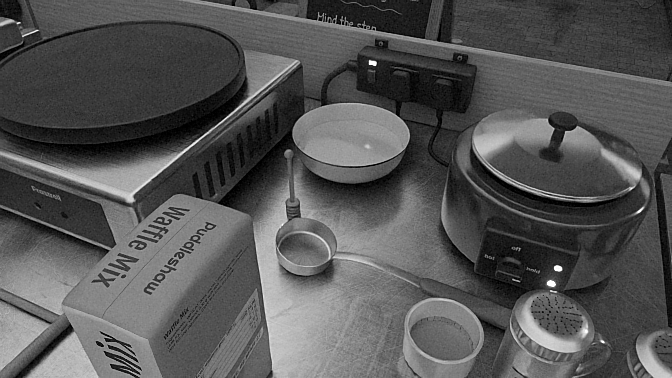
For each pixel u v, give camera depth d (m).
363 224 0.680
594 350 0.529
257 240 0.653
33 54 0.742
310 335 0.539
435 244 0.651
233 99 0.697
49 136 0.583
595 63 3.126
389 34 0.828
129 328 0.292
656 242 0.659
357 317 0.559
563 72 0.738
